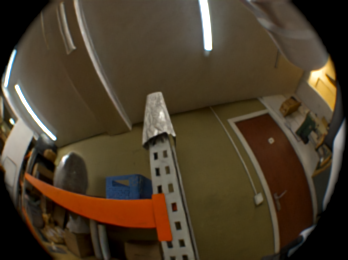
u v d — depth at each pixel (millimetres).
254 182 612
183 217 171
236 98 1293
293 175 442
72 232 212
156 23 537
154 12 450
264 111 1084
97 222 454
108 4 268
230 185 669
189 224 487
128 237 466
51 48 274
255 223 364
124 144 1138
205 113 1254
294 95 1233
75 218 492
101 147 1163
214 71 958
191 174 809
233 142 905
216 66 912
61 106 823
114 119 1078
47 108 722
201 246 375
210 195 658
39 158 628
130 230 517
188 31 621
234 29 563
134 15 438
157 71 892
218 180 724
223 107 1278
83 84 676
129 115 1228
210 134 1039
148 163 940
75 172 544
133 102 1103
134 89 988
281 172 545
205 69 934
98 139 1272
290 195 336
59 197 186
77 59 485
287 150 647
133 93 1020
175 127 1183
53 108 778
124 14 405
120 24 470
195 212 591
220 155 867
